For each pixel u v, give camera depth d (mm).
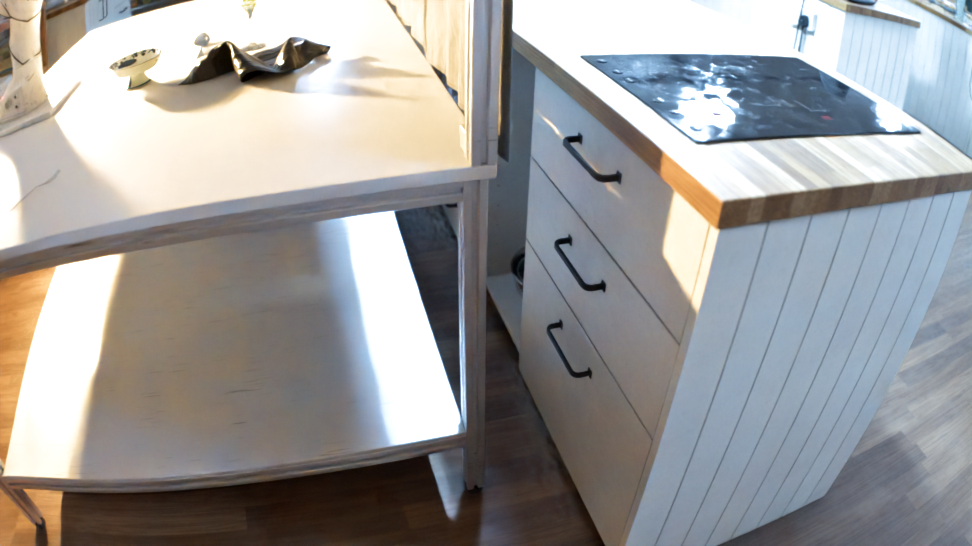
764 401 963
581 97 973
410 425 1268
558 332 1293
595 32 1242
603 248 1023
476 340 1139
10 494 977
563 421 1346
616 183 941
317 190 861
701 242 745
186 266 1683
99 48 1708
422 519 1332
